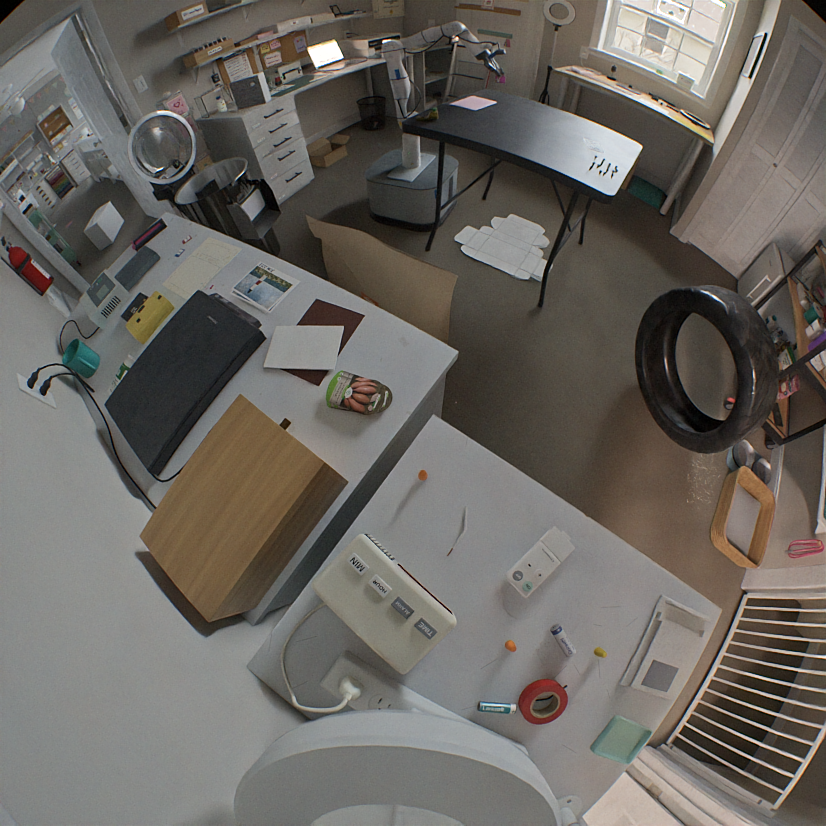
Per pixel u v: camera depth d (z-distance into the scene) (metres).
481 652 0.368
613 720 0.310
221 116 1.267
